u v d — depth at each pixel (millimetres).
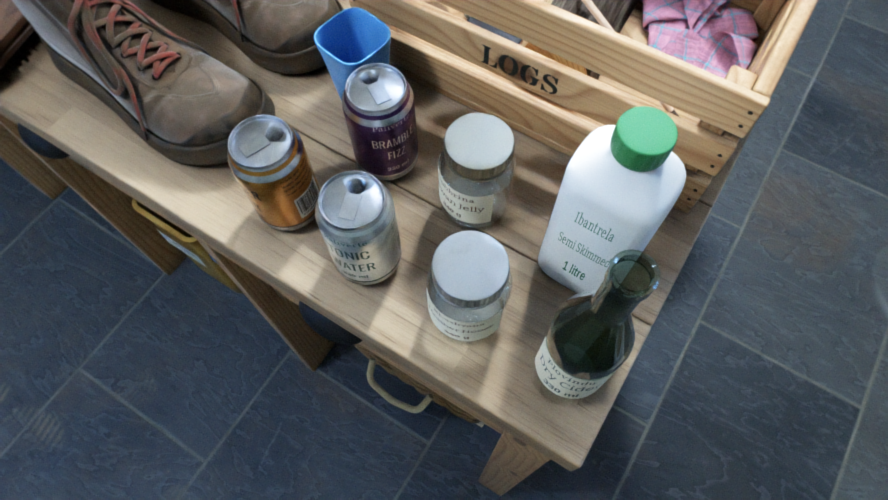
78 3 556
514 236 598
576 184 436
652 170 411
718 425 1375
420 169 632
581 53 512
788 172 1663
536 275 580
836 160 1680
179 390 1416
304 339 1271
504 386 535
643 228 432
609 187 422
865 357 1441
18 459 1351
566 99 568
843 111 1751
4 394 1413
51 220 1610
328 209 483
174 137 603
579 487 1321
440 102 669
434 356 547
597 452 1352
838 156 1686
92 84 640
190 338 1469
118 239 1587
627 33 695
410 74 675
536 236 598
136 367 1440
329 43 605
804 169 1667
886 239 1574
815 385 1413
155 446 1361
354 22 608
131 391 1415
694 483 1323
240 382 1423
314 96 674
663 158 397
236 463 1345
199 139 595
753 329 1472
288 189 528
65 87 681
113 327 1482
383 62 595
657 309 565
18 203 1633
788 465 1338
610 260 486
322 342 1377
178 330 1478
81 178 1151
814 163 1677
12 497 1317
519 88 662
